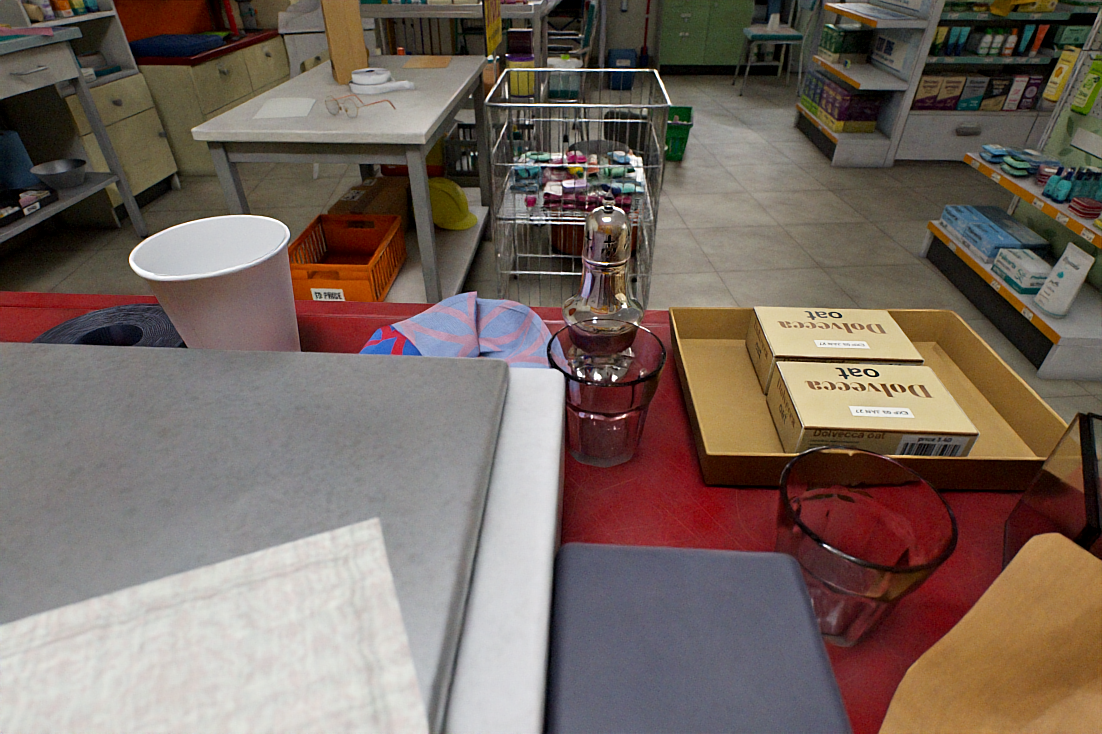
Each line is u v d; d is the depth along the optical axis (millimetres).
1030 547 226
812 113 3992
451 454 218
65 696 149
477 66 2198
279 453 219
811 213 3037
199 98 3298
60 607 170
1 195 2389
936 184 3365
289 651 158
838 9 3671
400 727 142
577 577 201
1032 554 225
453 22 6040
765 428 367
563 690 172
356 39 1899
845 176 3479
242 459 217
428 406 240
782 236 2814
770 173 3528
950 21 3502
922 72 3427
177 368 262
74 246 2765
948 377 408
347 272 1857
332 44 1883
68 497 203
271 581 175
